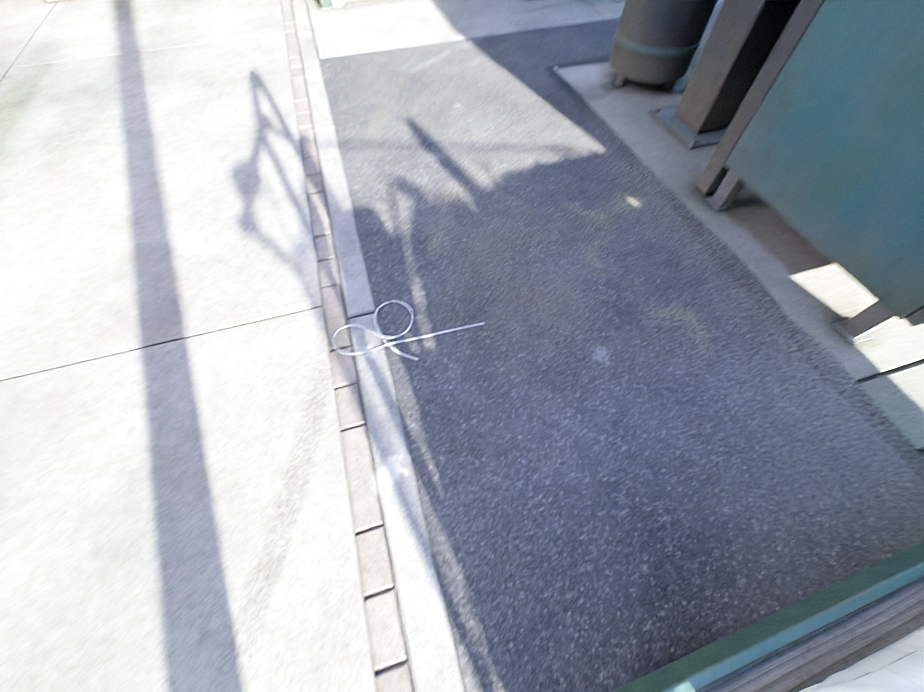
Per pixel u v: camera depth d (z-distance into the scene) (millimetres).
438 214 1097
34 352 853
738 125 974
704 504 679
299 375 817
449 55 1644
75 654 570
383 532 661
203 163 1230
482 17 1865
